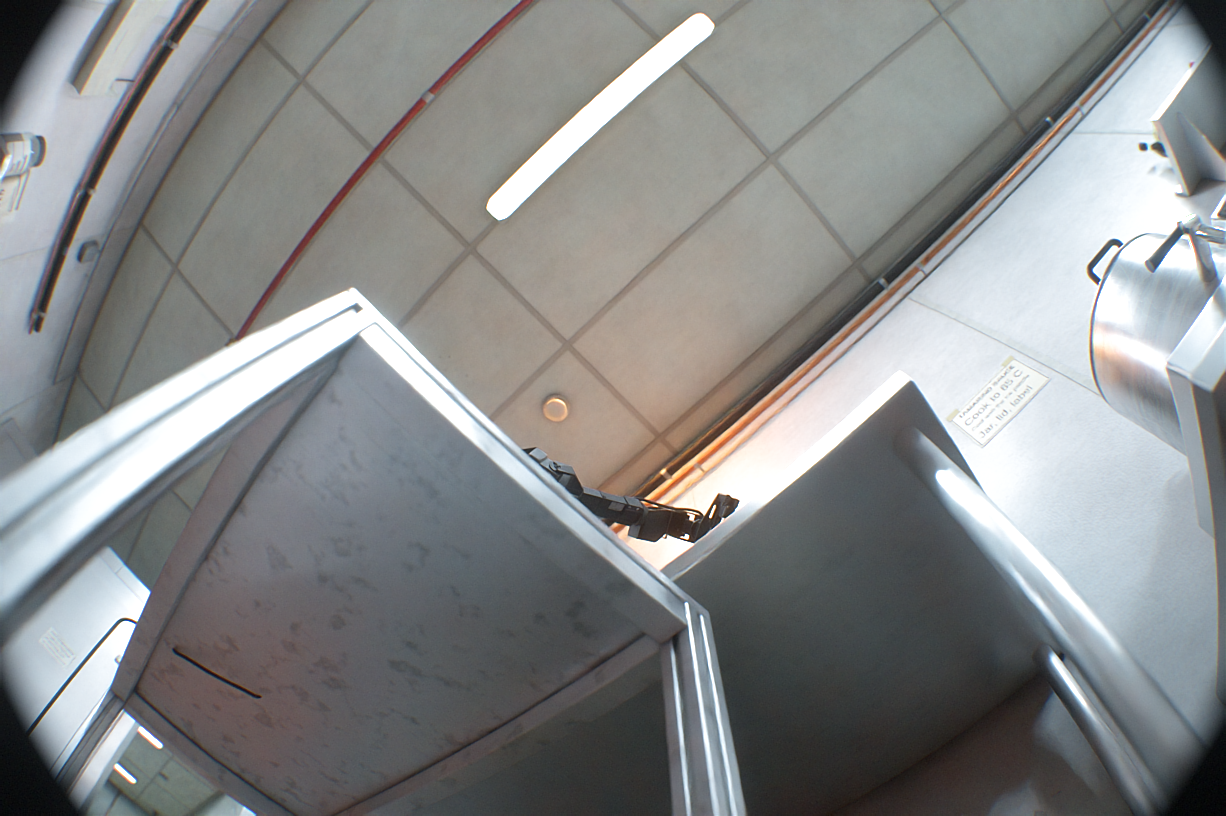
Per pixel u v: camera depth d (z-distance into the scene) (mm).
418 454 542
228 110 2301
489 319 2685
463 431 497
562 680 636
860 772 892
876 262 2601
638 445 2889
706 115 2396
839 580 736
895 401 655
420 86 2329
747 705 812
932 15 2191
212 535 534
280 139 2373
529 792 889
